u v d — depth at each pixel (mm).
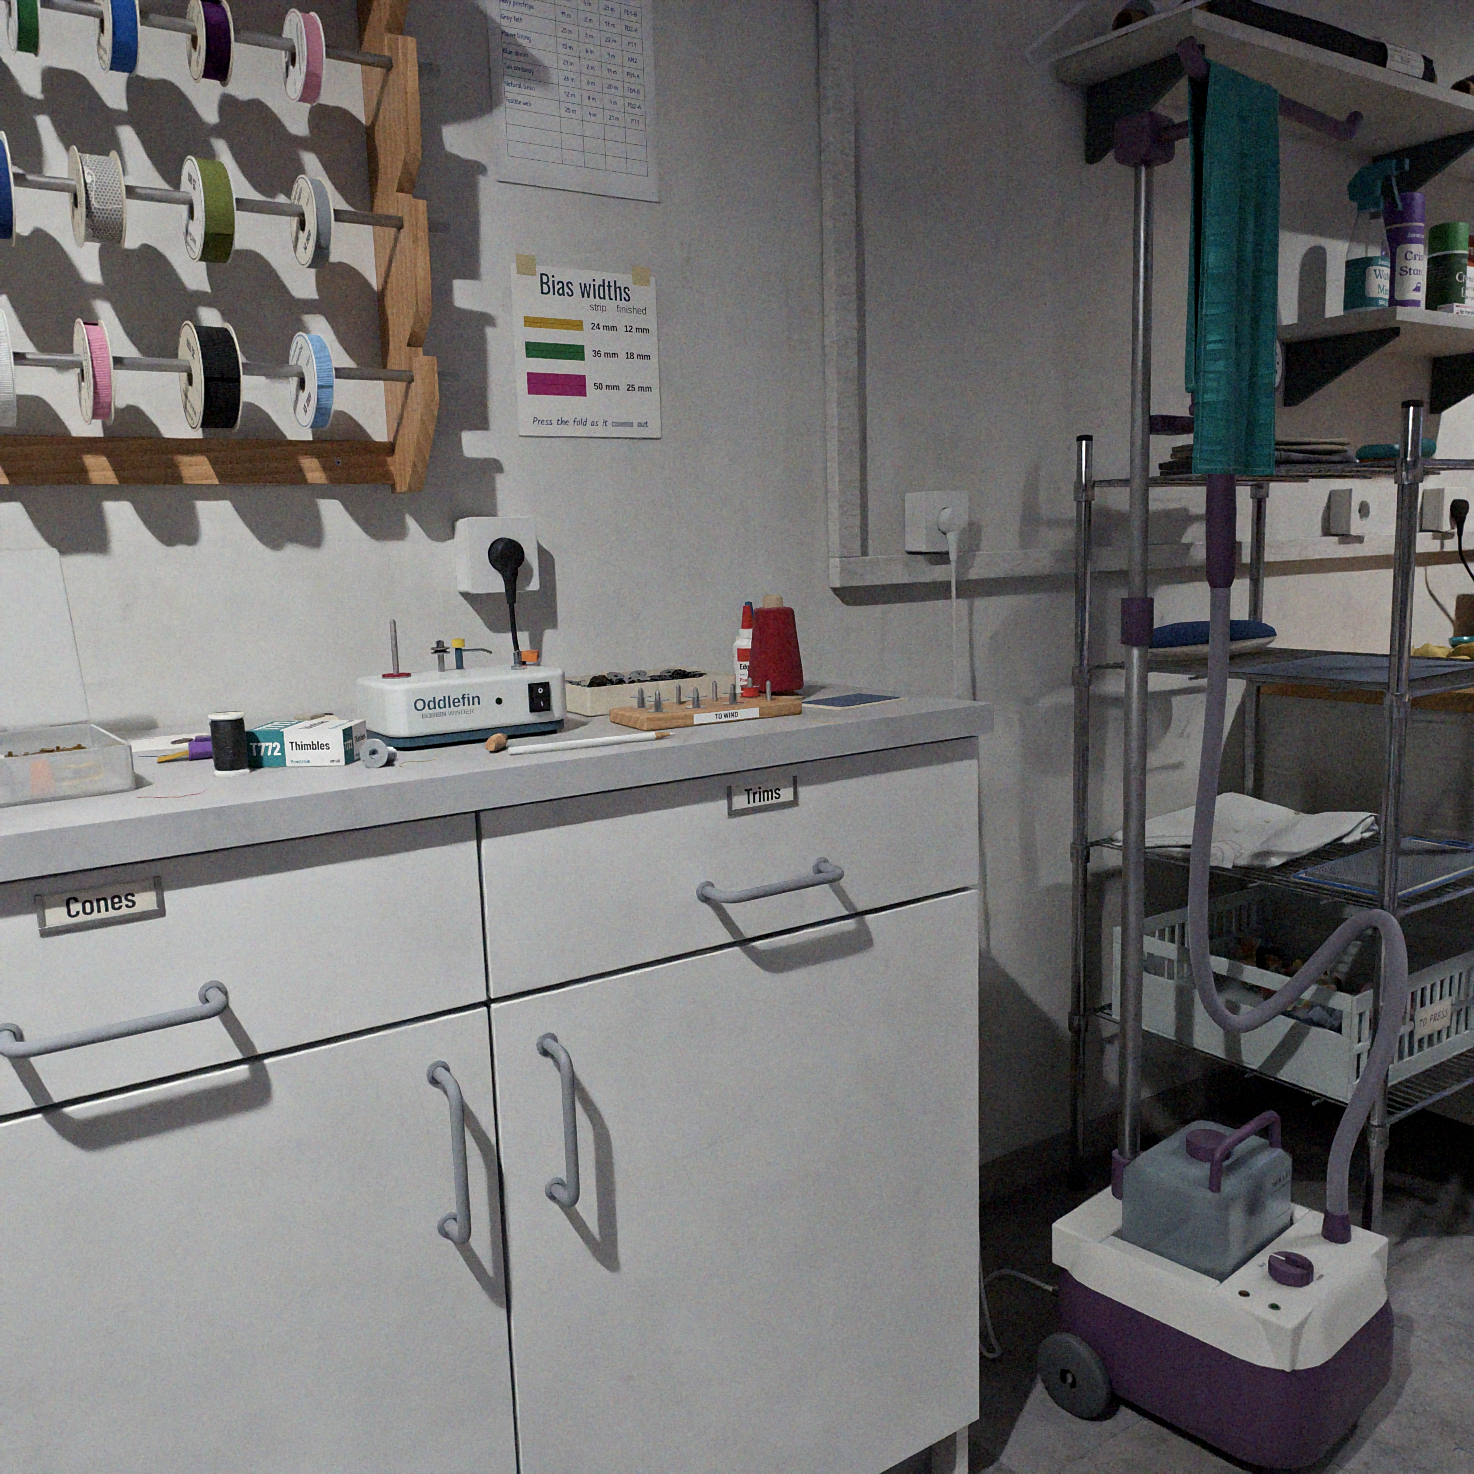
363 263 1360
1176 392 2108
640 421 1562
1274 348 1359
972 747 1294
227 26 1157
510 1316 1075
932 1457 1468
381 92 1295
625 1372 1142
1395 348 2365
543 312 1477
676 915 1117
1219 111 1254
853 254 1682
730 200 1600
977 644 1922
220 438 1287
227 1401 945
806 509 1718
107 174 1116
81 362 1145
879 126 1714
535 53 1437
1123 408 2042
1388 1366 1517
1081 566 1946
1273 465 1378
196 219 1173
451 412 1432
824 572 1747
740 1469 1230
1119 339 2019
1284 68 1862
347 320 1358
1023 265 1887
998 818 1989
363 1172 984
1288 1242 1544
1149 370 1499
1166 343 2081
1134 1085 1630
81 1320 882
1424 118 2116
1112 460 2041
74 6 1112
